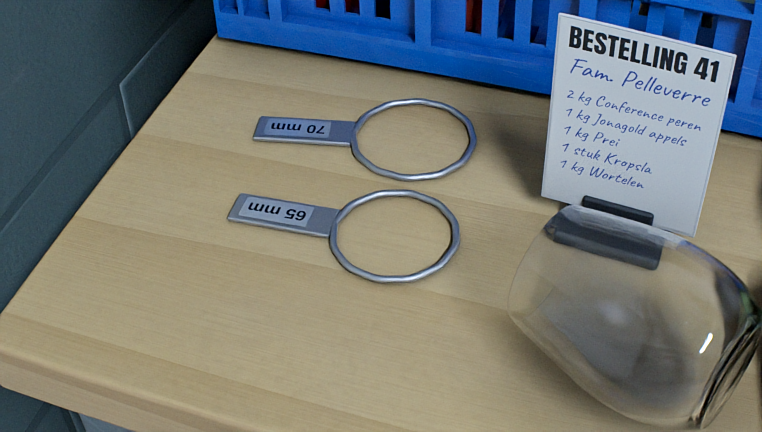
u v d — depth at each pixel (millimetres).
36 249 945
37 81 889
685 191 522
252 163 615
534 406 480
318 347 511
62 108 938
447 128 633
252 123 643
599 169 538
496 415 477
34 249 942
